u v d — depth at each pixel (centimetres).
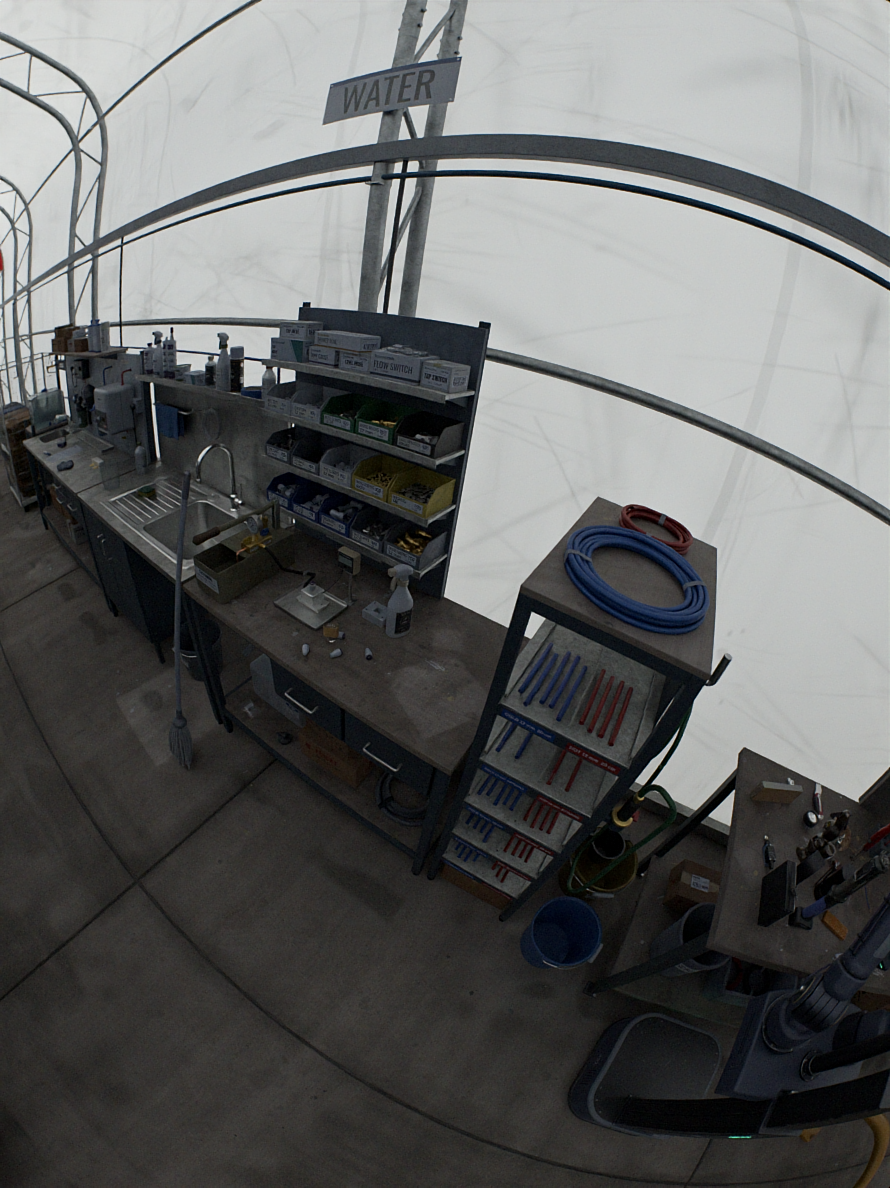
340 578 174.7
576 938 143.2
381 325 132.8
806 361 97.6
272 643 141.2
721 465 129.6
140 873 140.8
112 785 169.0
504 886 141.4
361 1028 112.2
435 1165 66.6
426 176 103.5
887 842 82.7
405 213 130.7
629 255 113.0
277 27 96.6
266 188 162.1
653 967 97.6
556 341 140.6
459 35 81.8
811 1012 38.4
